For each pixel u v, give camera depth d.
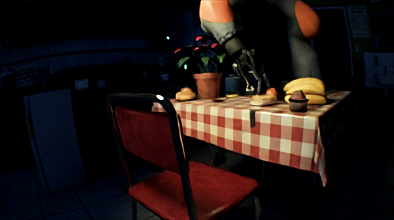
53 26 3.124
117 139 0.783
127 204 1.457
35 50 3.584
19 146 1.928
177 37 6.096
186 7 5.715
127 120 0.678
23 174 1.763
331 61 3.306
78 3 3.816
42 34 3.629
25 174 1.776
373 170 1.355
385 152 1.594
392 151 1.567
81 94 2.151
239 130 0.726
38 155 1.423
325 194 1.295
